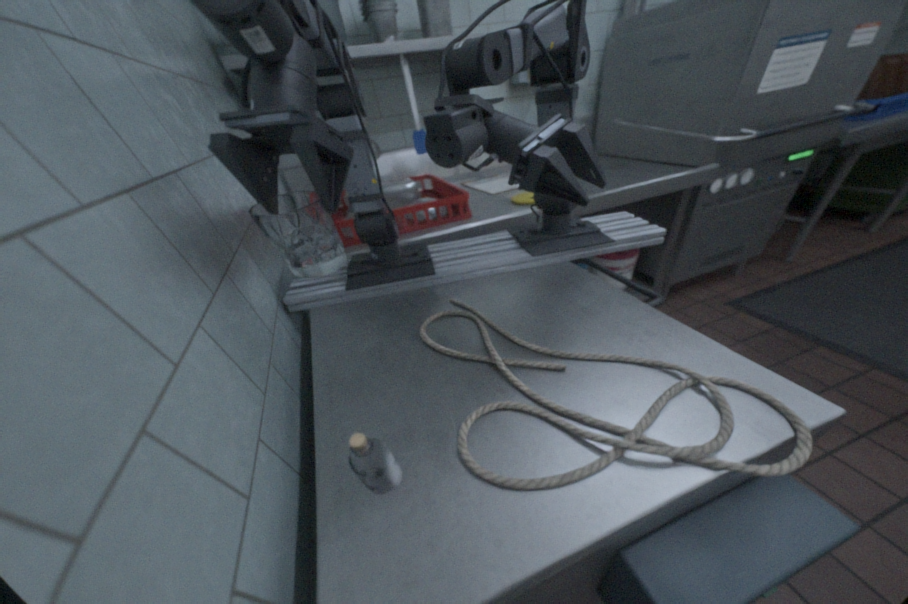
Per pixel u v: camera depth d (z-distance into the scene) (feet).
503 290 2.228
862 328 5.000
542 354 1.659
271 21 0.942
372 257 2.559
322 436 1.392
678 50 4.239
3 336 0.608
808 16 3.625
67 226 0.833
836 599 2.669
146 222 1.146
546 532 1.001
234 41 0.970
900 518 3.062
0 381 0.577
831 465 3.487
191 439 0.939
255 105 1.113
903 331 4.869
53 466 0.602
